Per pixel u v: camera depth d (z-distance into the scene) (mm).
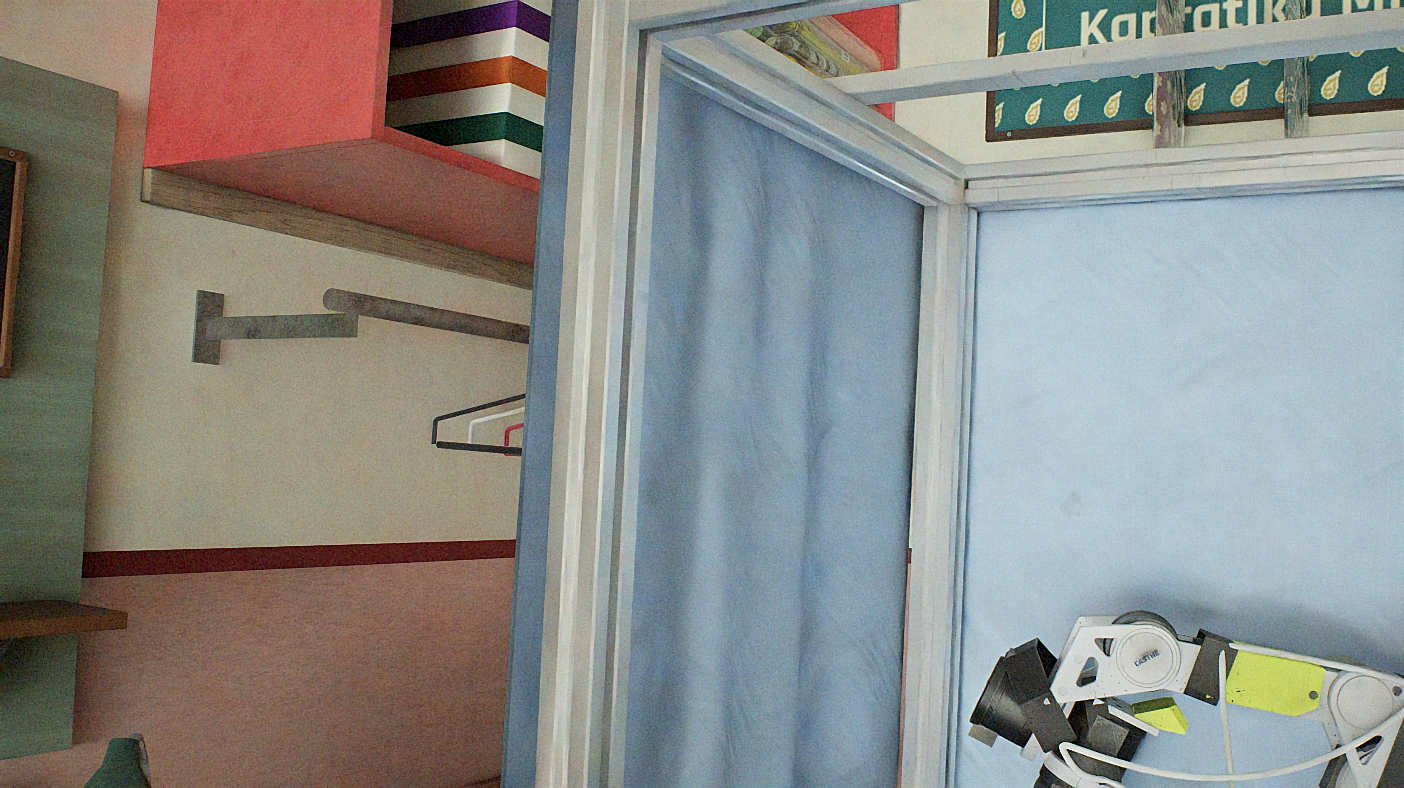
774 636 1070
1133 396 1225
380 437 1859
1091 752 918
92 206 1439
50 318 1398
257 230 1663
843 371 1198
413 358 1915
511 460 2115
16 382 1365
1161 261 1217
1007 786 1266
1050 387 1276
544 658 790
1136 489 1217
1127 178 1179
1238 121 2201
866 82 1044
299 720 1733
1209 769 1151
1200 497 1178
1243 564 1150
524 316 2138
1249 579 1146
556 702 783
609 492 784
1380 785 877
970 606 1290
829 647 1183
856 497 1205
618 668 793
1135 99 2294
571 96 854
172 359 1555
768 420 1071
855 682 1199
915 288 1296
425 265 1920
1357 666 900
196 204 1558
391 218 1768
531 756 834
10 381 1359
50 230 1396
